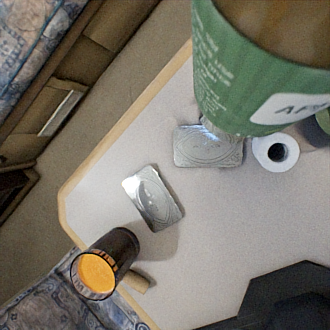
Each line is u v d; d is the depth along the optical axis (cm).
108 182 41.2
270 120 12.4
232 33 7.0
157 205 38.7
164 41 104.3
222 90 11.3
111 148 40.2
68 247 131.1
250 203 36.1
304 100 8.9
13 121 89.8
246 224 36.7
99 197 42.1
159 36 104.6
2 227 140.3
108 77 112.6
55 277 77.5
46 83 87.8
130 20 95.4
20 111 88.5
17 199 129.0
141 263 41.8
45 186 129.3
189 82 35.8
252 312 37.3
